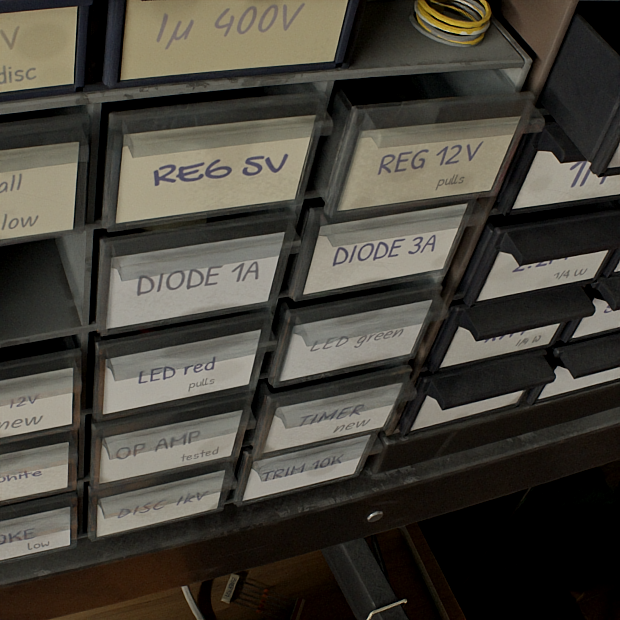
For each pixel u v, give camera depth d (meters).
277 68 0.244
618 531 1.173
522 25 0.292
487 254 0.340
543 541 1.145
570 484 1.032
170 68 0.232
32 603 0.393
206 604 0.792
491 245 0.337
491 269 0.346
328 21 0.239
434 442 0.438
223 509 0.415
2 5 0.188
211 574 0.435
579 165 0.325
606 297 0.389
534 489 0.999
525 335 0.398
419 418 0.416
